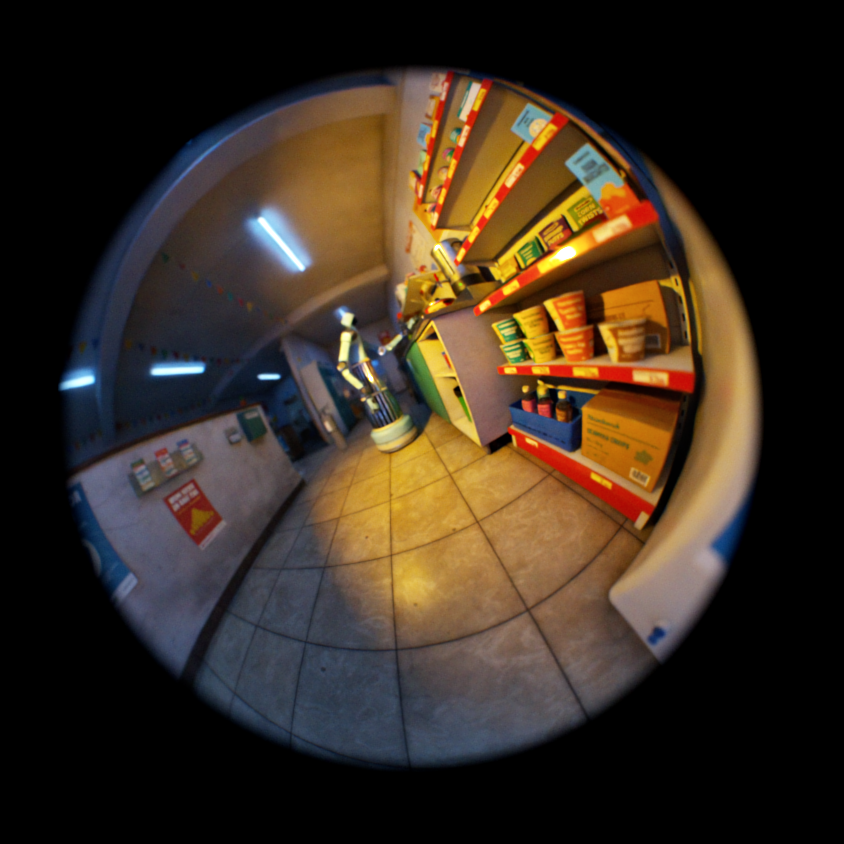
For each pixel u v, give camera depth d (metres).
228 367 2.495
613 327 0.176
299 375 3.127
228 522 0.647
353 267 2.265
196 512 0.432
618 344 0.185
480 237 0.416
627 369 0.175
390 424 1.611
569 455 0.457
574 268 0.245
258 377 4.212
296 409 8.015
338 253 1.732
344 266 2.122
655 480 0.120
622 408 0.242
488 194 0.305
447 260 0.737
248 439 1.210
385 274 2.587
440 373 1.161
